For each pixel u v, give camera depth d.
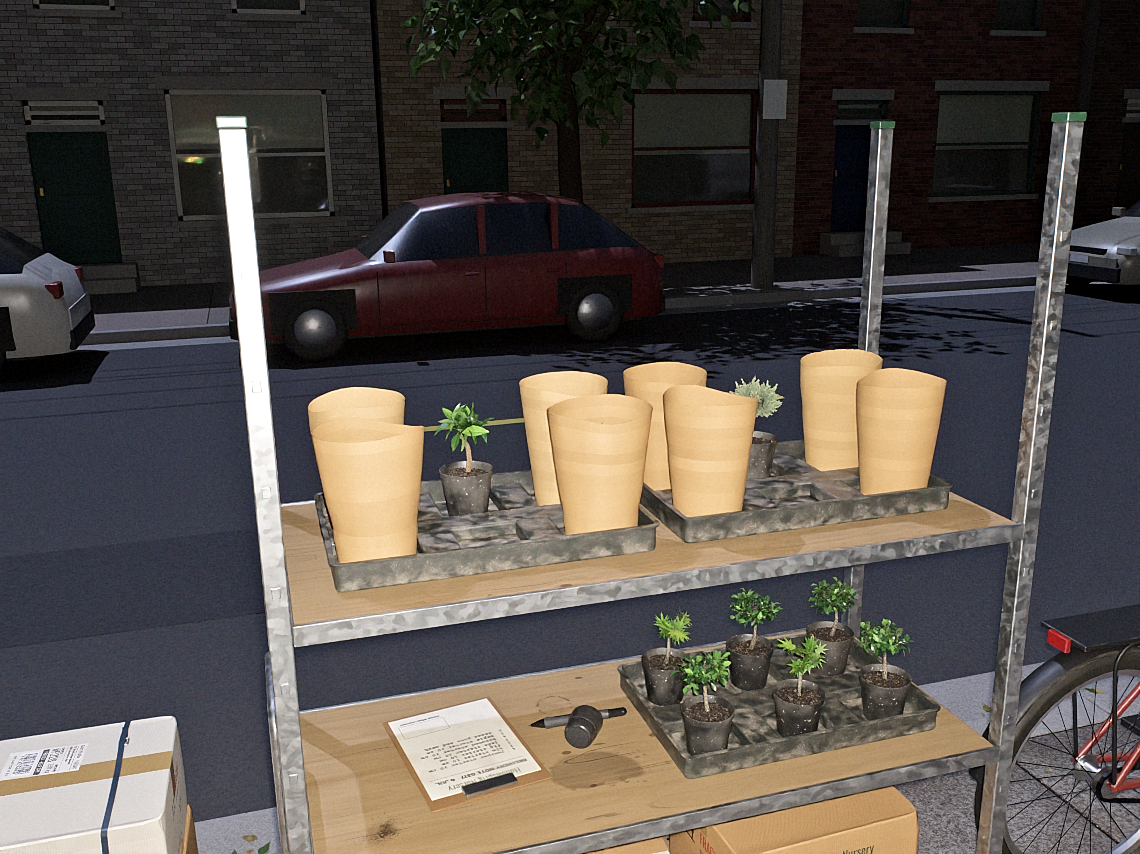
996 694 1.937
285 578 1.447
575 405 1.785
